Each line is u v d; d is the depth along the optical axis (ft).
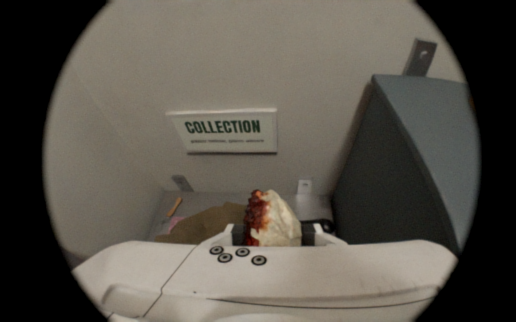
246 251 0.335
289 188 2.016
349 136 1.398
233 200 2.024
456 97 0.818
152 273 0.278
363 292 0.229
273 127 1.333
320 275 0.269
